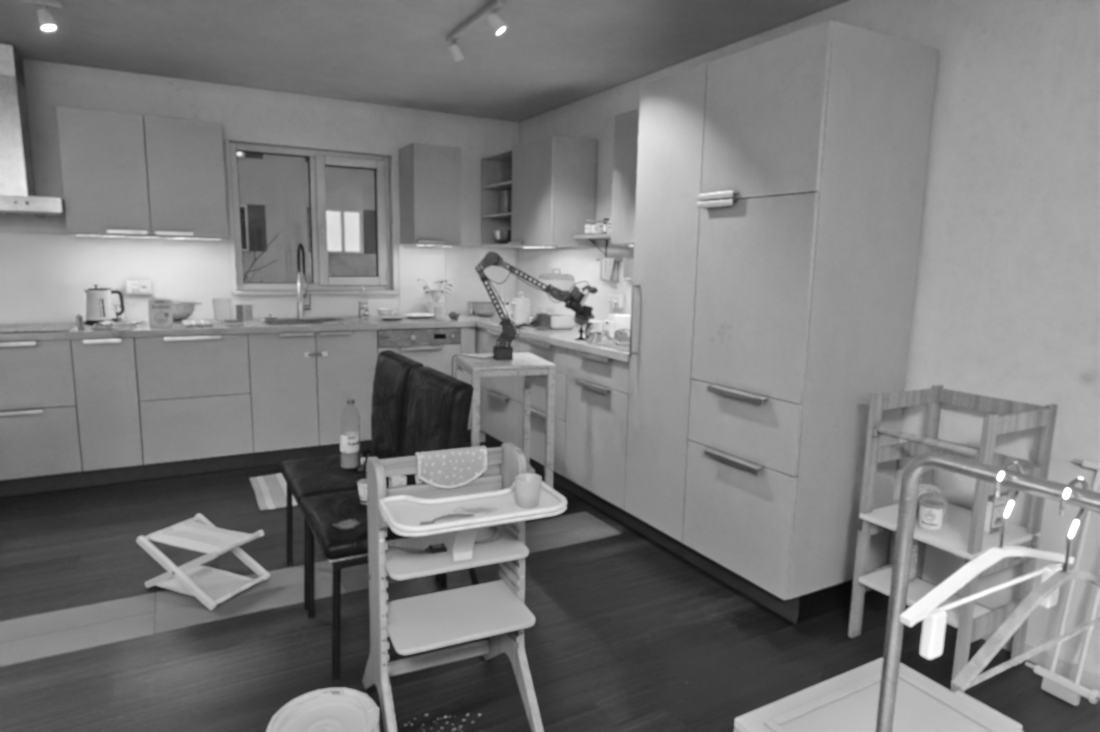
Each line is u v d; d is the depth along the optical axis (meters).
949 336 2.582
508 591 2.066
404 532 1.557
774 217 2.492
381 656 1.868
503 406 4.648
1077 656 2.272
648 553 3.215
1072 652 2.284
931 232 2.619
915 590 2.385
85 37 3.562
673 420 3.068
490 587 2.088
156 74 4.274
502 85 4.375
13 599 2.676
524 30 3.318
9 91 3.729
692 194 2.870
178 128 4.107
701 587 2.888
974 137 2.461
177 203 4.161
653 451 3.210
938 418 2.580
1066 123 2.209
